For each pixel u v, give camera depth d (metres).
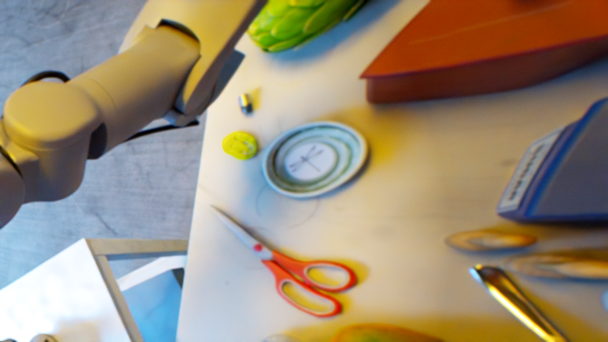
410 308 0.461
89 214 1.704
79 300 0.725
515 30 0.374
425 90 0.430
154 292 1.172
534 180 0.377
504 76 0.407
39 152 0.258
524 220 0.421
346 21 0.480
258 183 0.548
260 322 0.548
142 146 1.534
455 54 0.382
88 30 1.705
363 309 0.479
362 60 0.487
